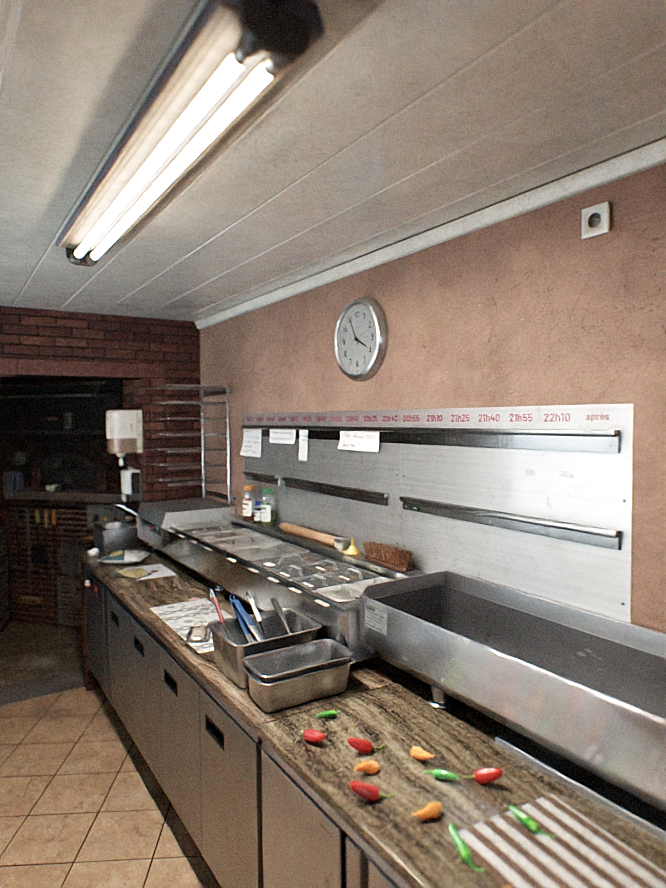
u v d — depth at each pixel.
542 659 1.810
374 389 2.553
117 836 2.523
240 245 2.368
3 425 4.869
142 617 2.642
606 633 1.660
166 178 1.472
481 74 1.199
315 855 1.481
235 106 1.131
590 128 1.428
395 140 1.482
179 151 1.415
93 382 4.418
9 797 2.791
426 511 2.284
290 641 1.977
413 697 1.839
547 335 1.820
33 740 3.286
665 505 1.537
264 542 3.042
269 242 2.331
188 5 0.991
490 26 1.052
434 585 2.160
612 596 1.666
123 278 2.905
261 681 1.740
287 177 1.704
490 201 1.908
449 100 1.297
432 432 2.225
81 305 3.580
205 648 2.243
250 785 1.794
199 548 3.034
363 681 1.954
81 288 3.124
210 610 2.687
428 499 2.287
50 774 2.970
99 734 3.343
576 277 1.731
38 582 5.129
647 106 1.329
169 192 1.809
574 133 1.453
